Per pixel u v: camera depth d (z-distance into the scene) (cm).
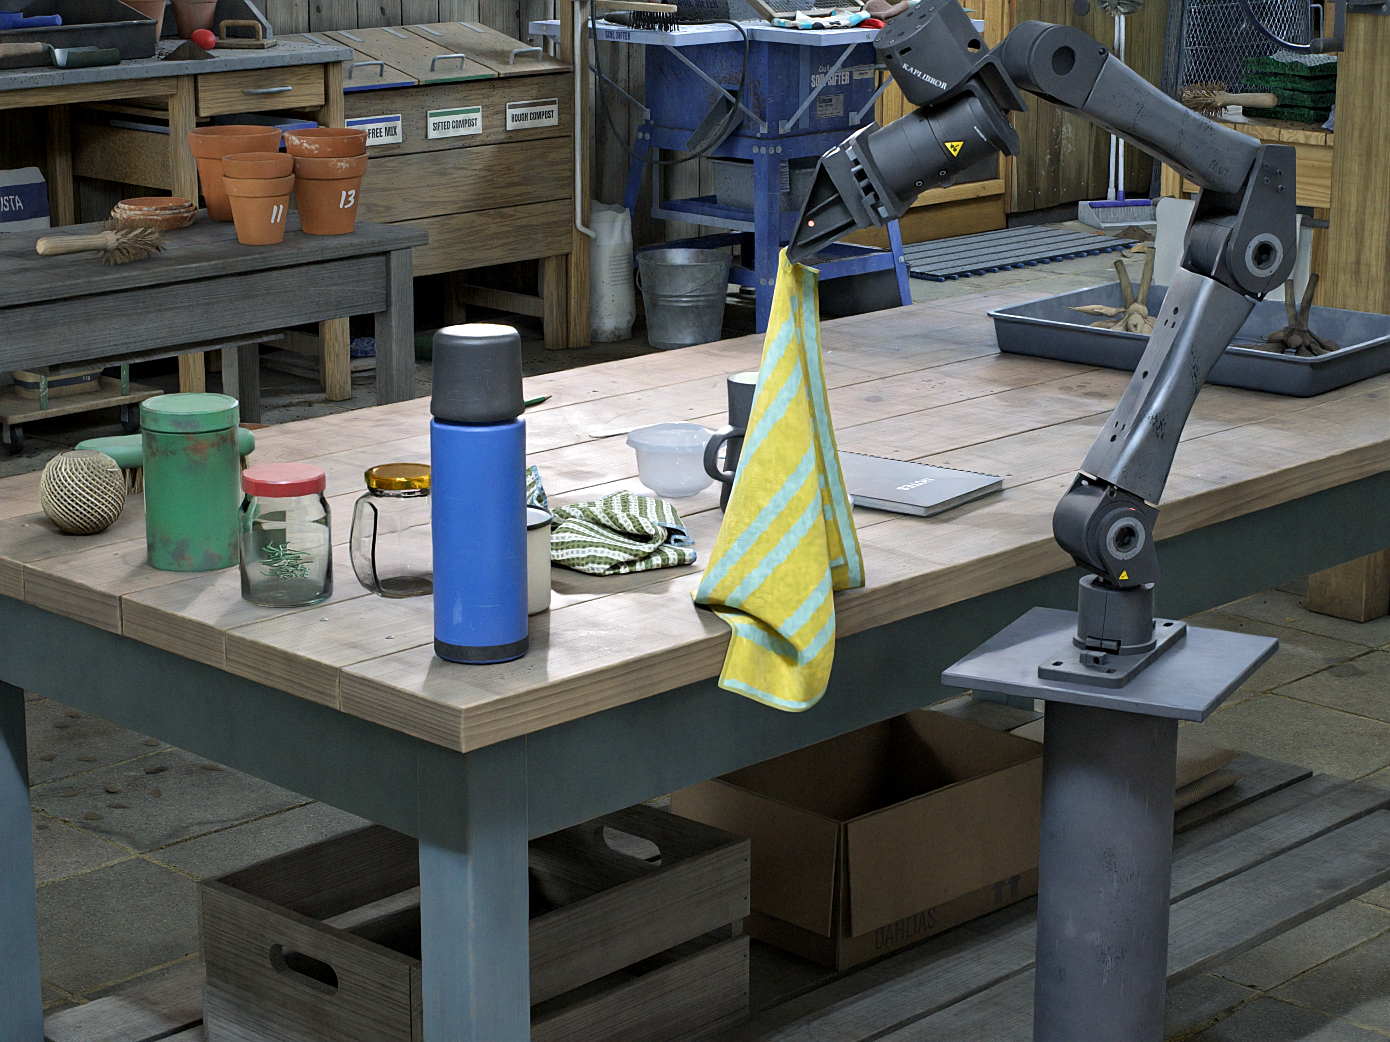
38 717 476.8
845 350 362.8
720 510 283.8
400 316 455.7
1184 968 317.1
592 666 233.8
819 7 792.9
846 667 267.3
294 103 691.9
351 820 430.5
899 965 317.5
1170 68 1043.7
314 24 765.4
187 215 457.4
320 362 729.6
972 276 901.8
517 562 233.5
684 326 780.6
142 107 689.4
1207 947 322.5
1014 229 979.9
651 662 237.7
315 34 747.5
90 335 416.1
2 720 287.3
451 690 227.5
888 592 258.3
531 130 759.5
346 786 247.3
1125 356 349.7
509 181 757.0
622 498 275.3
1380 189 514.0
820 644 244.9
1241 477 297.8
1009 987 311.8
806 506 243.2
